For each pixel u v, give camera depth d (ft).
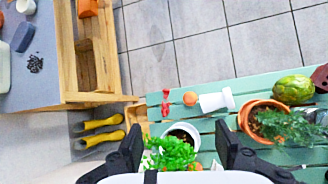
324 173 1.678
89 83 4.427
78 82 4.342
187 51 4.523
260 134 1.571
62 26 2.573
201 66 4.400
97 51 3.825
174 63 4.606
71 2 5.064
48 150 3.690
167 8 4.743
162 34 4.746
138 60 4.912
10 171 2.971
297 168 1.724
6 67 2.453
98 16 4.498
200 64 4.410
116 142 4.977
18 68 2.479
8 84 2.463
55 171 3.618
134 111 4.759
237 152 0.362
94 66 4.406
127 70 4.995
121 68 5.055
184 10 4.603
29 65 2.420
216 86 2.006
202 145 2.016
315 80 1.602
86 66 4.476
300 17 3.837
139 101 4.838
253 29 4.098
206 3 4.446
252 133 1.588
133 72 4.937
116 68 4.265
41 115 3.660
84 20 4.620
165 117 2.161
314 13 3.766
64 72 2.477
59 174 3.372
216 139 0.501
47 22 2.366
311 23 3.773
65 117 4.243
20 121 3.246
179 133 1.789
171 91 2.156
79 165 3.831
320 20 3.729
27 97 2.400
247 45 4.117
